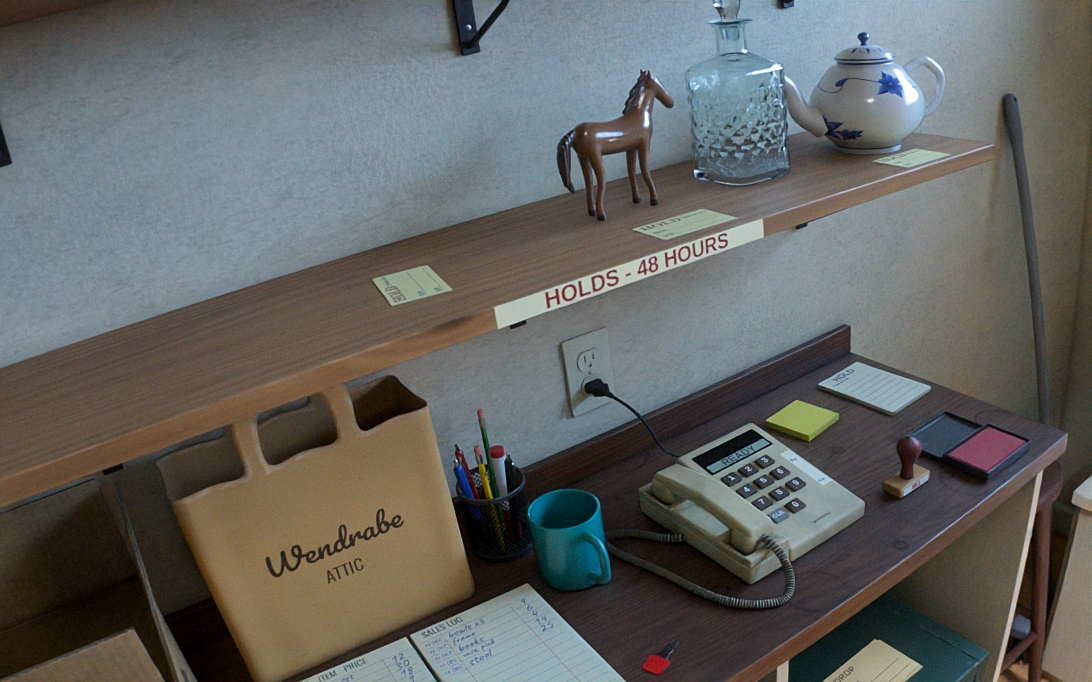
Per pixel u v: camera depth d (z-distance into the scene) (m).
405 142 0.892
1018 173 1.505
